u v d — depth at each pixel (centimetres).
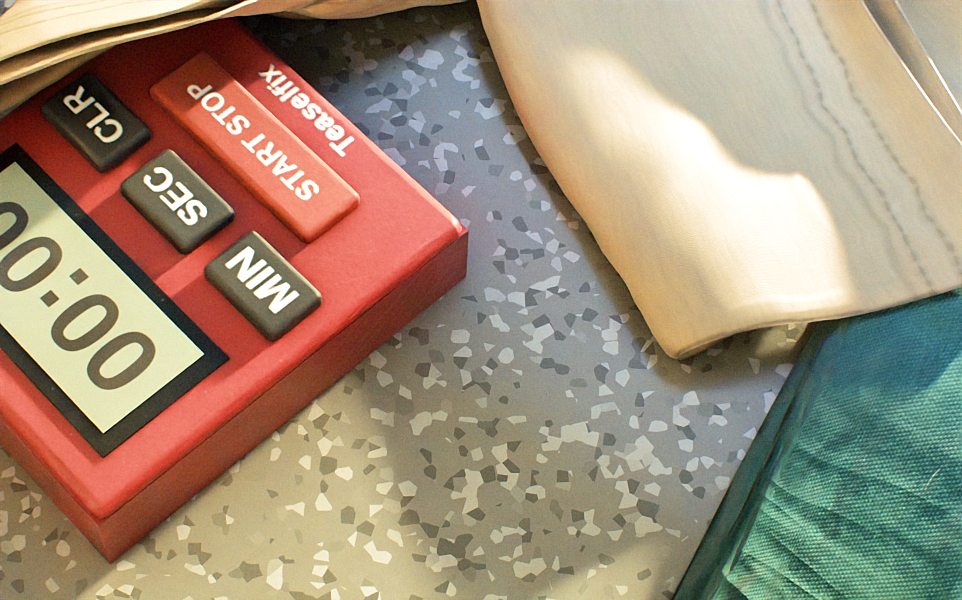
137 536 33.1
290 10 36.3
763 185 35.6
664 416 34.6
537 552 33.4
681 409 34.7
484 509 33.7
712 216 35.0
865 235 35.1
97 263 33.7
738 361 35.2
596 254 36.1
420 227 34.3
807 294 34.4
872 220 35.3
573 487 34.0
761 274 34.4
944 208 35.2
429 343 35.2
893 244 35.0
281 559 33.2
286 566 33.1
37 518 33.4
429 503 33.8
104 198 34.4
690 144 35.9
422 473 34.0
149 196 34.2
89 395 32.6
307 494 33.8
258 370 32.9
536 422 34.5
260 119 35.0
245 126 34.8
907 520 32.7
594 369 35.0
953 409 33.6
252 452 34.1
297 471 34.0
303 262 33.9
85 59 35.6
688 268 34.5
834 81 37.3
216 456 33.3
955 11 37.2
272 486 33.8
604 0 37.2
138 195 34.2
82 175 34.6
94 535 32.6
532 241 36.2
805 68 37.4
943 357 34.1
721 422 34.6
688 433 34.5
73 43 34.4
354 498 33.8
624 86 36.5
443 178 36.8
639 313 35.6
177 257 33.9
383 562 33.2
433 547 33.4
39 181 34.5
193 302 33.5
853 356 34.3
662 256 34.7
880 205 35.5
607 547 33.5
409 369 34.9
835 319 34.8
